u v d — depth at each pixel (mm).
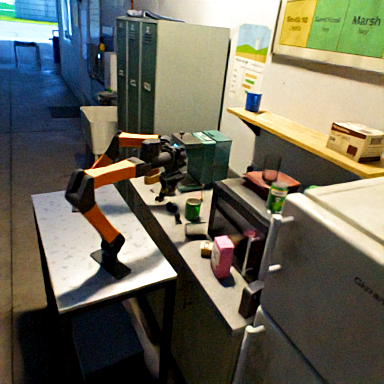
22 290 2300
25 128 5396
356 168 1082
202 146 1831
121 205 1764
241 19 1860
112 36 4299
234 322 1096
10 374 1767
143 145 1242
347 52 1277
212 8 2113
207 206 1791
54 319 1867
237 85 1973
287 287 823
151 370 1637
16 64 10501
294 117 1588
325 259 700
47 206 1680
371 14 1174
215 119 2153
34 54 14276
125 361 1585
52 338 1987
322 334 735
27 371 1791
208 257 1393
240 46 1899
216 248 1253
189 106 2025
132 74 2234
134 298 2338
